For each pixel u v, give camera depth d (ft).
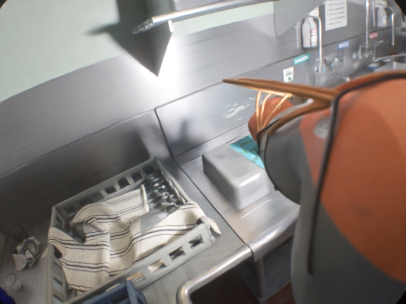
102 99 2.948
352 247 0.309
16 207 2.825
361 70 5.253
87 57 2.651
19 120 2.549
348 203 0.325
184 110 3.471
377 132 0.301
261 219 2.253
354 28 4.733
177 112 3.429
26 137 2.666
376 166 0.290
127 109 3.164
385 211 0.267
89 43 2.595
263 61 3.919
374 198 0.284
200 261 2.012
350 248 0.312
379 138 0.295
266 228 2.131
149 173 3.510
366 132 0.322
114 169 3.323
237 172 2.489
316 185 0.408
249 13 3.407
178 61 3.221
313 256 0.394
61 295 1.837
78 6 2.363
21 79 2.387
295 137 0.640
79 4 2.358
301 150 0.567
